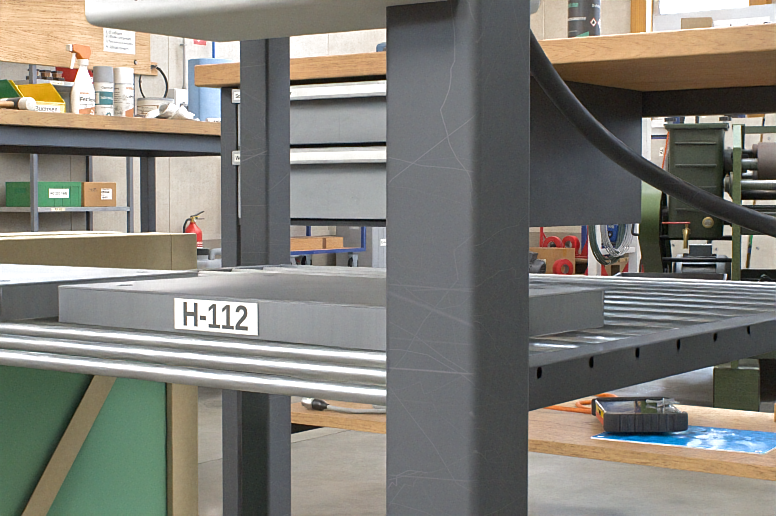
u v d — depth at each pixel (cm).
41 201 942.3
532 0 39.8
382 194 244.7
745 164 454.9
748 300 75.1
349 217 249.0
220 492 303.6
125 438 109.6
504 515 38.3
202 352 49.4
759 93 265.7
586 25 283.3
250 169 112.4
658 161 1118.9
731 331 58.8
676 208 450.6
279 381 42.5
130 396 109.9
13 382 100.6
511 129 38.1
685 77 246.6
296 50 1217.9
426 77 37.5
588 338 56.5
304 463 336.6
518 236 38.6
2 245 98.7
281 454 113.7
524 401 39.0
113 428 108.5
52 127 385.0
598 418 255.8
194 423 114.9
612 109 268.2
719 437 240.8
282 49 112.5
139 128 407.5
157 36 1082.3
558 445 237.6
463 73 36.8
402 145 38.0
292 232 1219.4
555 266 1047.9
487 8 37.0
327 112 251.0
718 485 310.9
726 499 296.6
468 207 36.9
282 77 112.6
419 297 37.9
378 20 41.3
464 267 37.0
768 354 373.3
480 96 36.8
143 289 57.7
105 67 470.9
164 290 57.1
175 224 1103.4
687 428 241.6
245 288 58.4
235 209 267.2
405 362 38.2
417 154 37.7
